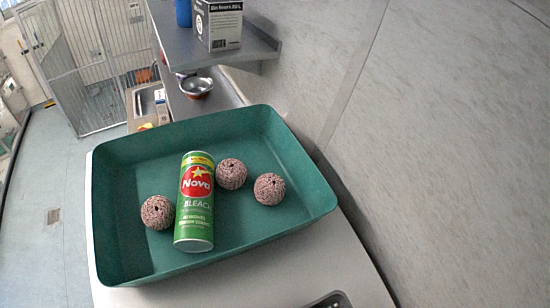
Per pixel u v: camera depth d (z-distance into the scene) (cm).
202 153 42.5
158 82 180.7
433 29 18.6
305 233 41.6
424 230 29.4
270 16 51.8
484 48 13.5
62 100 209.0
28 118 283.7
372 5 25.1
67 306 151.6
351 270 37.6
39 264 167.9
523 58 9.6
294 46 48.0
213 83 93.6
